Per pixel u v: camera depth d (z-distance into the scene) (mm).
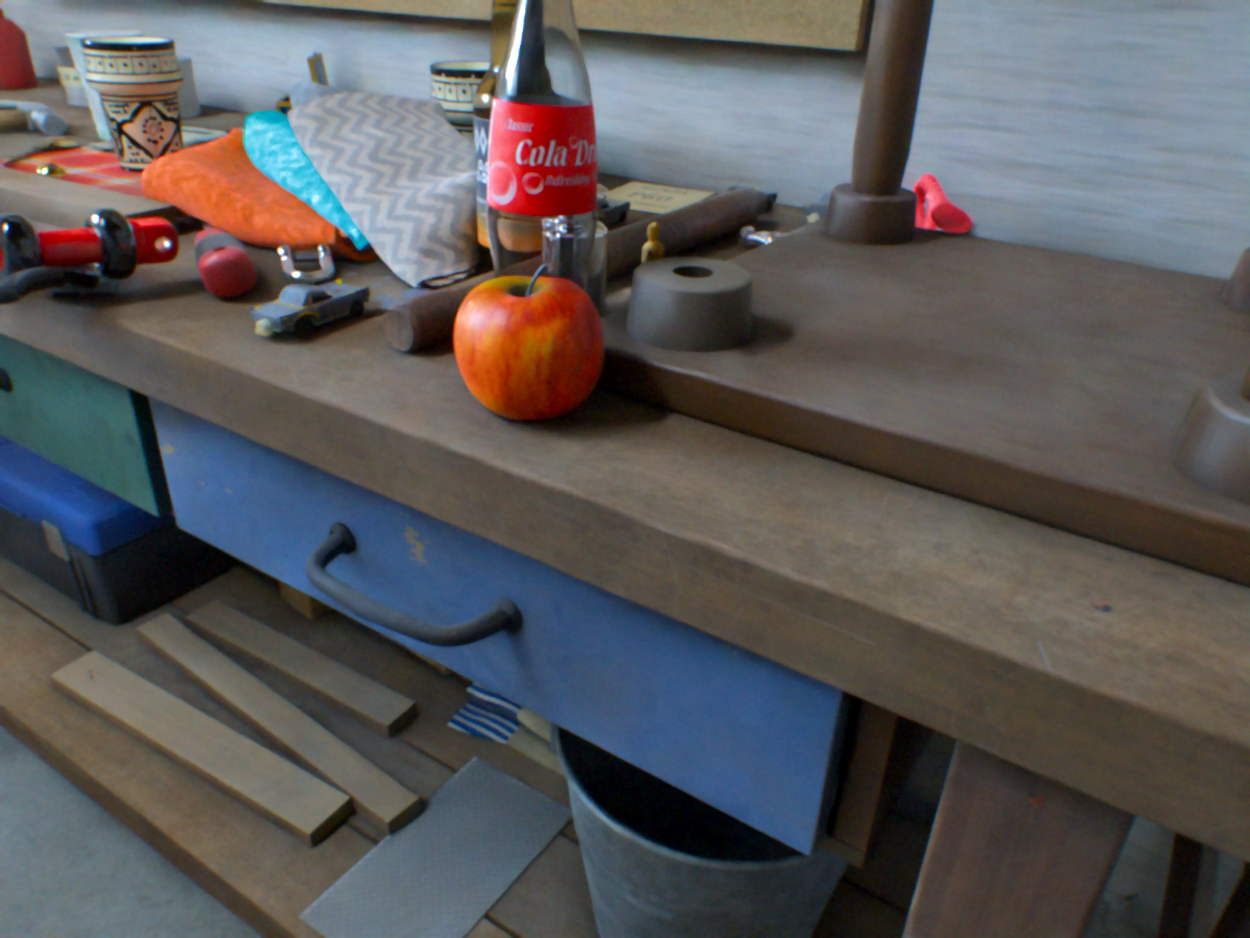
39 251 546
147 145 887
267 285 630
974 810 391
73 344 600
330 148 678
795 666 369
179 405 556
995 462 389
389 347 539
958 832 400
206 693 1198
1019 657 315
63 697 1182
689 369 460
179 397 552
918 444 405
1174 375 474
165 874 1215
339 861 984
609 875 782
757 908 740
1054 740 318
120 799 1047
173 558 1342
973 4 758
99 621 1316
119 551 1264
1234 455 358
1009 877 394
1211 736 287
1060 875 379
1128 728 301
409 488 463
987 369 472
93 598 1301
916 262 642
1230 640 326
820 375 457
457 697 1208
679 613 393
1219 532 352
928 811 1103
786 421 438
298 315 539
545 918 934
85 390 679
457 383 498
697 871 709
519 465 420
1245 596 350
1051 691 311
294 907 935
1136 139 732
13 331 641
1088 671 309
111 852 1241
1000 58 762
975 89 781
